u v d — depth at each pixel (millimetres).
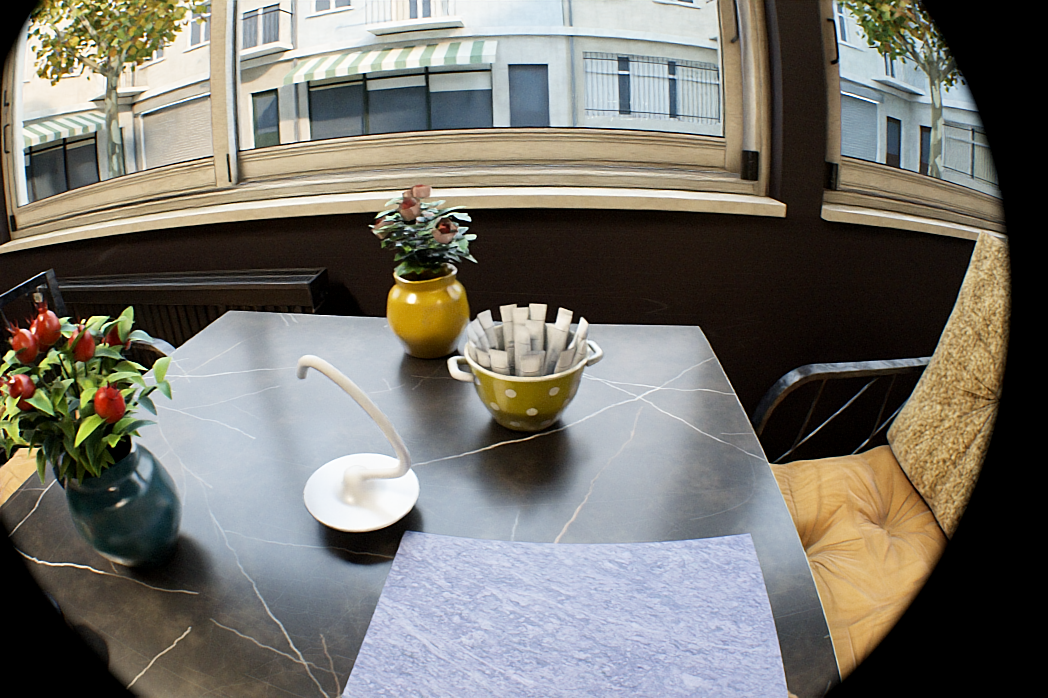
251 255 1085
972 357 448
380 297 1095
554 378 405
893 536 488
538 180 1034
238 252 1085
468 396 518
